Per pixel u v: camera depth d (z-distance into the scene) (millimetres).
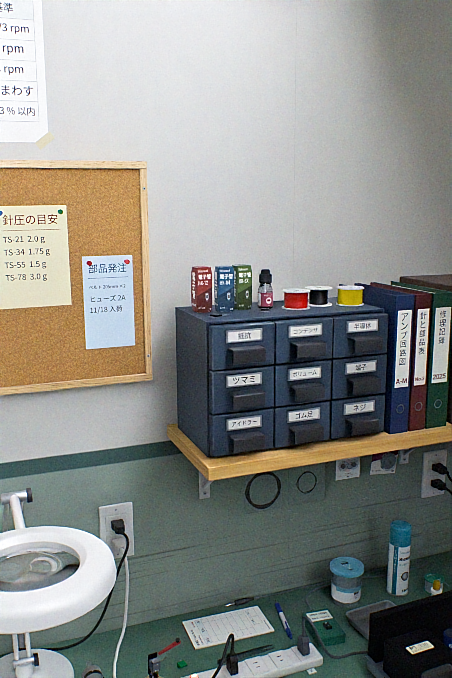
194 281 1238
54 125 1208
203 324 1167
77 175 1219
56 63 1190
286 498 1537
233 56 1304
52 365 1265
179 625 1437
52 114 1203
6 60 1158
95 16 1199
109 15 1207
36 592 755
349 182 1448
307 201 1419
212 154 1325
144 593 1449
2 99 1167
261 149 1361
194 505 1454
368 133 1443
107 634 1407
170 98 1275
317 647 1363
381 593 1550
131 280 1290
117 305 1289
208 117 1309
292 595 1546
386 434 1315
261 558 1543
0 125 1174
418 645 1229
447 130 1515
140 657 1335
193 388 1246
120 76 1234
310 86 1374
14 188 1183
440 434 1332
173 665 1311
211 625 1431
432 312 1298
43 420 1299
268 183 1380
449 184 1543
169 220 1318
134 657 1335
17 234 1198
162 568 1454
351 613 1444
